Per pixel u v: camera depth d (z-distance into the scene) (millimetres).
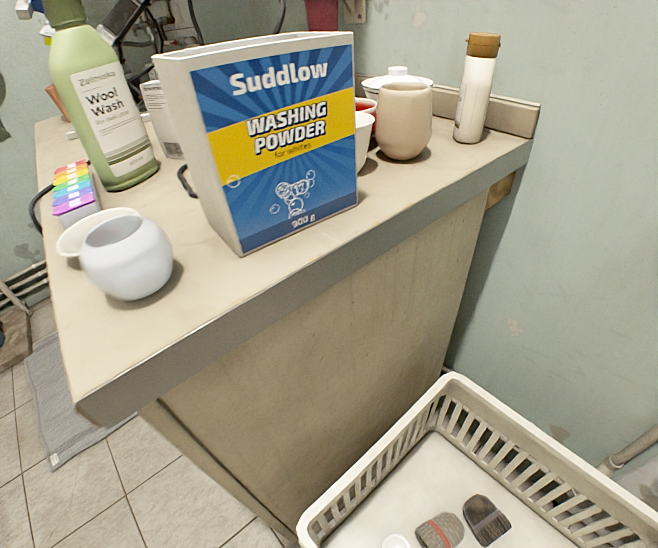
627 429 555
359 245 294
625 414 546
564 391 634
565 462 449
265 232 271
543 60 393
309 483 558
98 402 188
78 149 560
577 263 496
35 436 1010
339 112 254
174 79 193
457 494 630
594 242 461
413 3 479
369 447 700
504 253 594
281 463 439
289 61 209
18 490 871
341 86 243
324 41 216
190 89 183
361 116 371
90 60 305
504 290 634
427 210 345
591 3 321
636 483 589
